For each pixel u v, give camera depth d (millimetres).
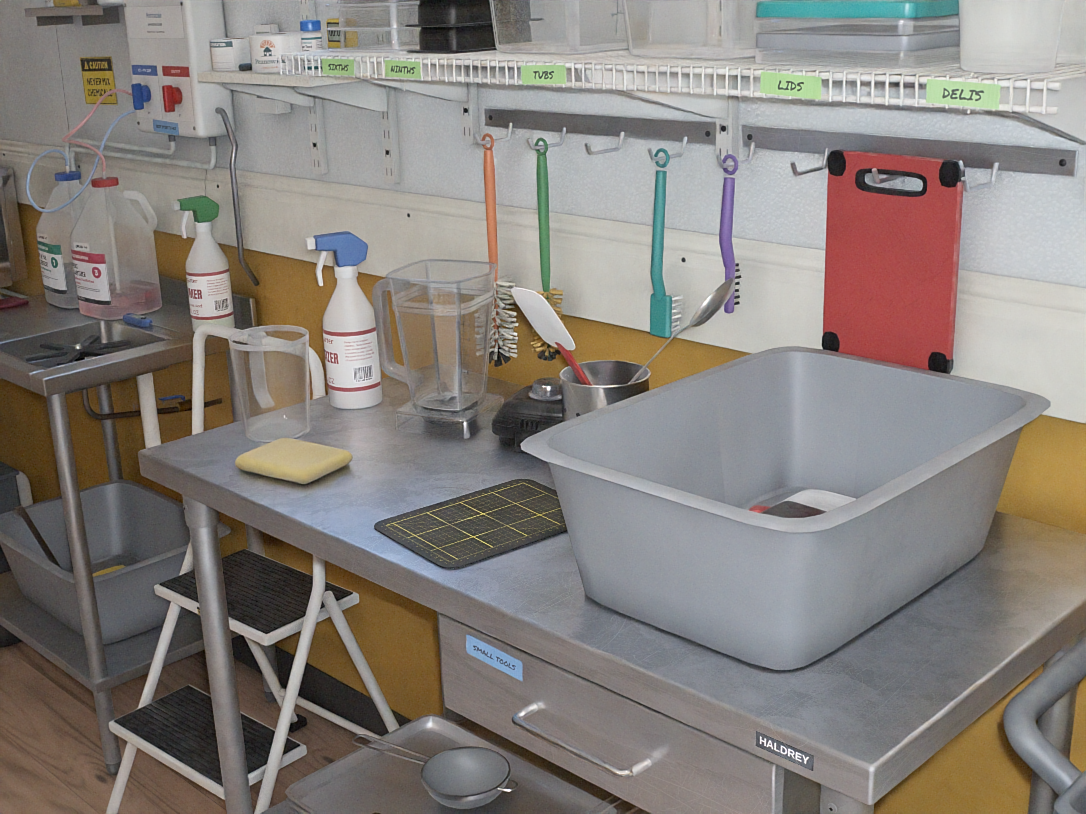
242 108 2607
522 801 2147
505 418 1898
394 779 2218
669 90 1466
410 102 2250
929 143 1594
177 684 3082
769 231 1796
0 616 2940
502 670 1471
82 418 3480
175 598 2459
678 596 1325
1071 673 1237
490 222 2093
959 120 1564
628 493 1314
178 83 2590
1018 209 1539
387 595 2666
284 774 2719
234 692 2063
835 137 1684
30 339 2732
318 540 1652
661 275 1863
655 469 1545
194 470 1861
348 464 1863
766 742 1200
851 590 1285
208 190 2737
